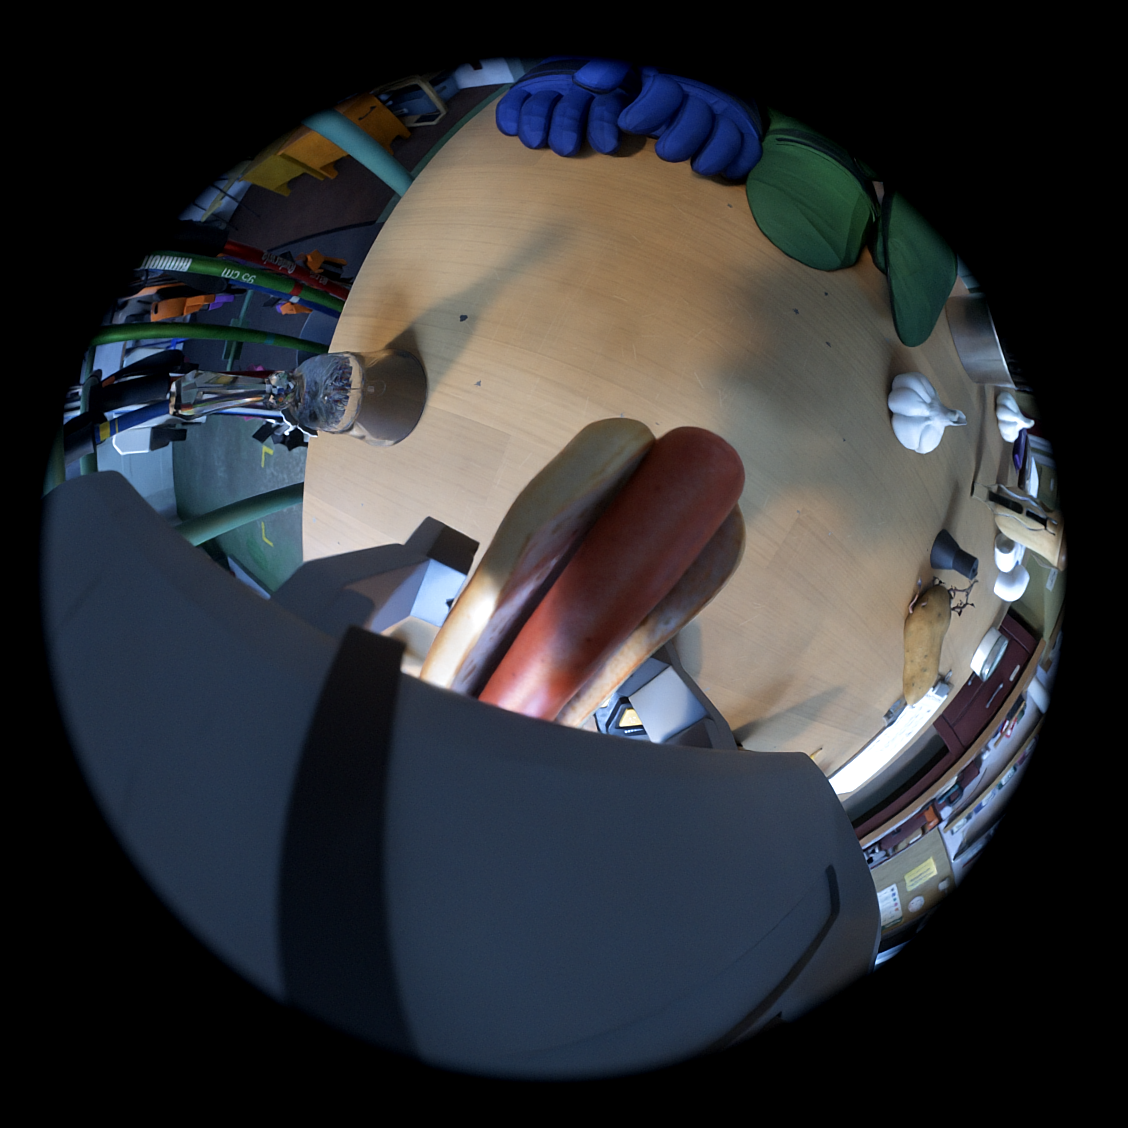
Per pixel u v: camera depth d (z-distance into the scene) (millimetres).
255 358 784
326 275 311
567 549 64
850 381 101
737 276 94
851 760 244
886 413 99
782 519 151
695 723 62
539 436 158
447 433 164
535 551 52
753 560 166
